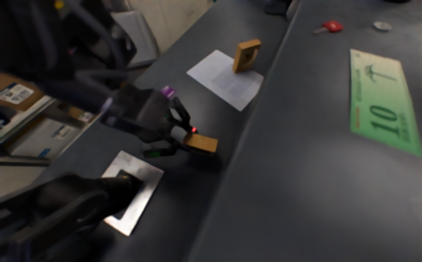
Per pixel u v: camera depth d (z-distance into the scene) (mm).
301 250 77
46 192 158
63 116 1140
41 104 828
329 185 92
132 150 339
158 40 1431
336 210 85
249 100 407
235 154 103
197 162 324
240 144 106
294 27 179
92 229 240
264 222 83
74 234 254
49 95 114
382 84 131
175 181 306
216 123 372
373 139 107
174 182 305
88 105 127
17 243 112
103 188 207
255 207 87
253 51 404
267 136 109
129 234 256
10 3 66
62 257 210
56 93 112
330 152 102
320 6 204
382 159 100
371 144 105
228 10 651
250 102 404
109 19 122
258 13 637
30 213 161
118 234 263
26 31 74
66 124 1025
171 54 506
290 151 103
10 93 711
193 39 548
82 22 105
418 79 135
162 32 1431
